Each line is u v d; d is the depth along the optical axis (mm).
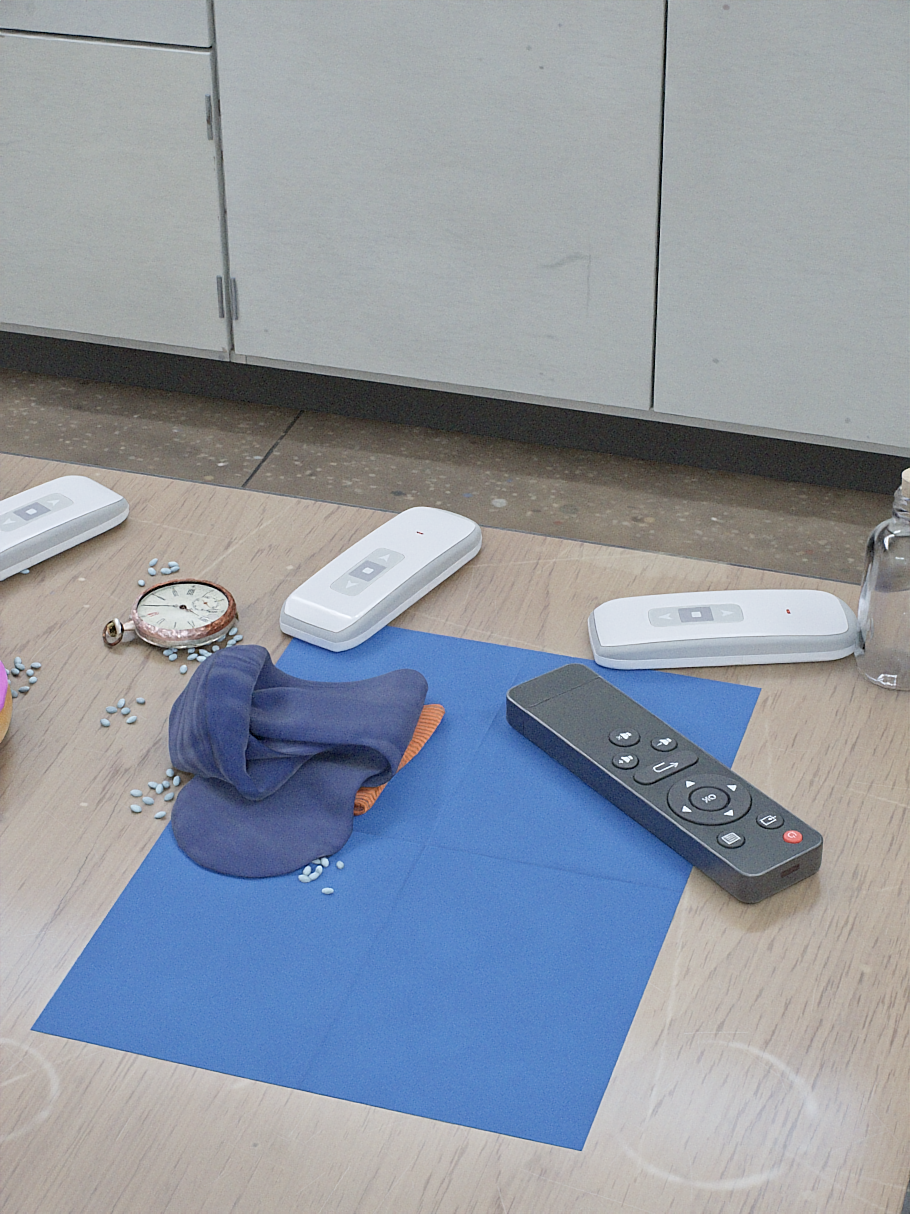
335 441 2809
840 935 970
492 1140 879
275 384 2863
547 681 1086
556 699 1075
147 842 1022
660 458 2762
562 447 2794
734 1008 936
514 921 978
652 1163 869
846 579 2561
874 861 1008
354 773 1034
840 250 2479
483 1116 889
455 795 1046
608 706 1070
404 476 2743
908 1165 867
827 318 2523
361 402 2841
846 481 2707
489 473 2747
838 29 2355
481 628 1151
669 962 958
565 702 1073
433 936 971
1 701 1059
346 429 2832
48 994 945
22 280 2795
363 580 1157
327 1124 887
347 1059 914
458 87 2507
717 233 2509
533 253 2584
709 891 993
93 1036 925
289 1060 914
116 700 1106
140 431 2833
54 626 1156
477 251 2603
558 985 947
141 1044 921
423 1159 872
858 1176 863
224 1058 915
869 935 970
